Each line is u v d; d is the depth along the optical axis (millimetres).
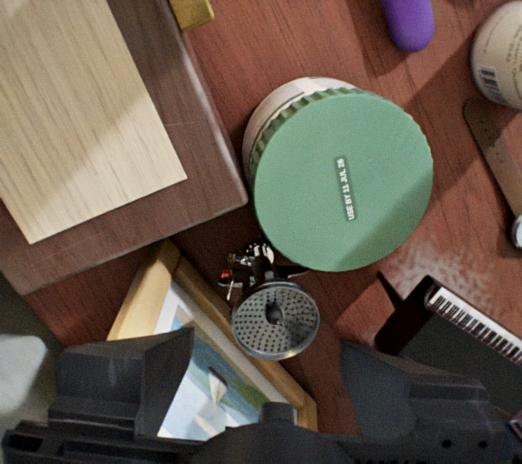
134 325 251
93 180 221
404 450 146
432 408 152
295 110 231
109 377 156
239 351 349
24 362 337
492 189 345
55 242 232
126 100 209
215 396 297
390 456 147
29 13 190
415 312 296
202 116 216
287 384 372
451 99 314
